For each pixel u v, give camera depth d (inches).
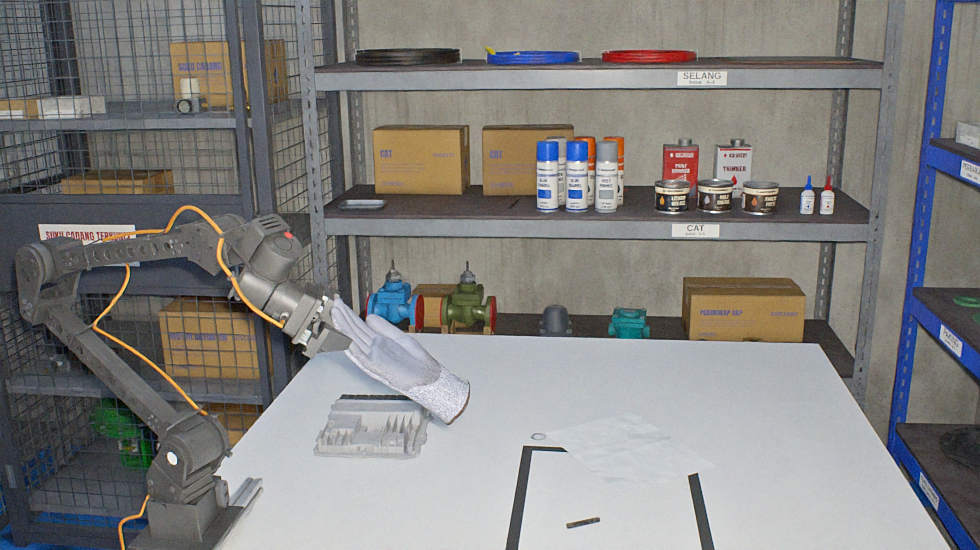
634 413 73.69
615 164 97.70
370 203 105.33
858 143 110.48
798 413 73.01
